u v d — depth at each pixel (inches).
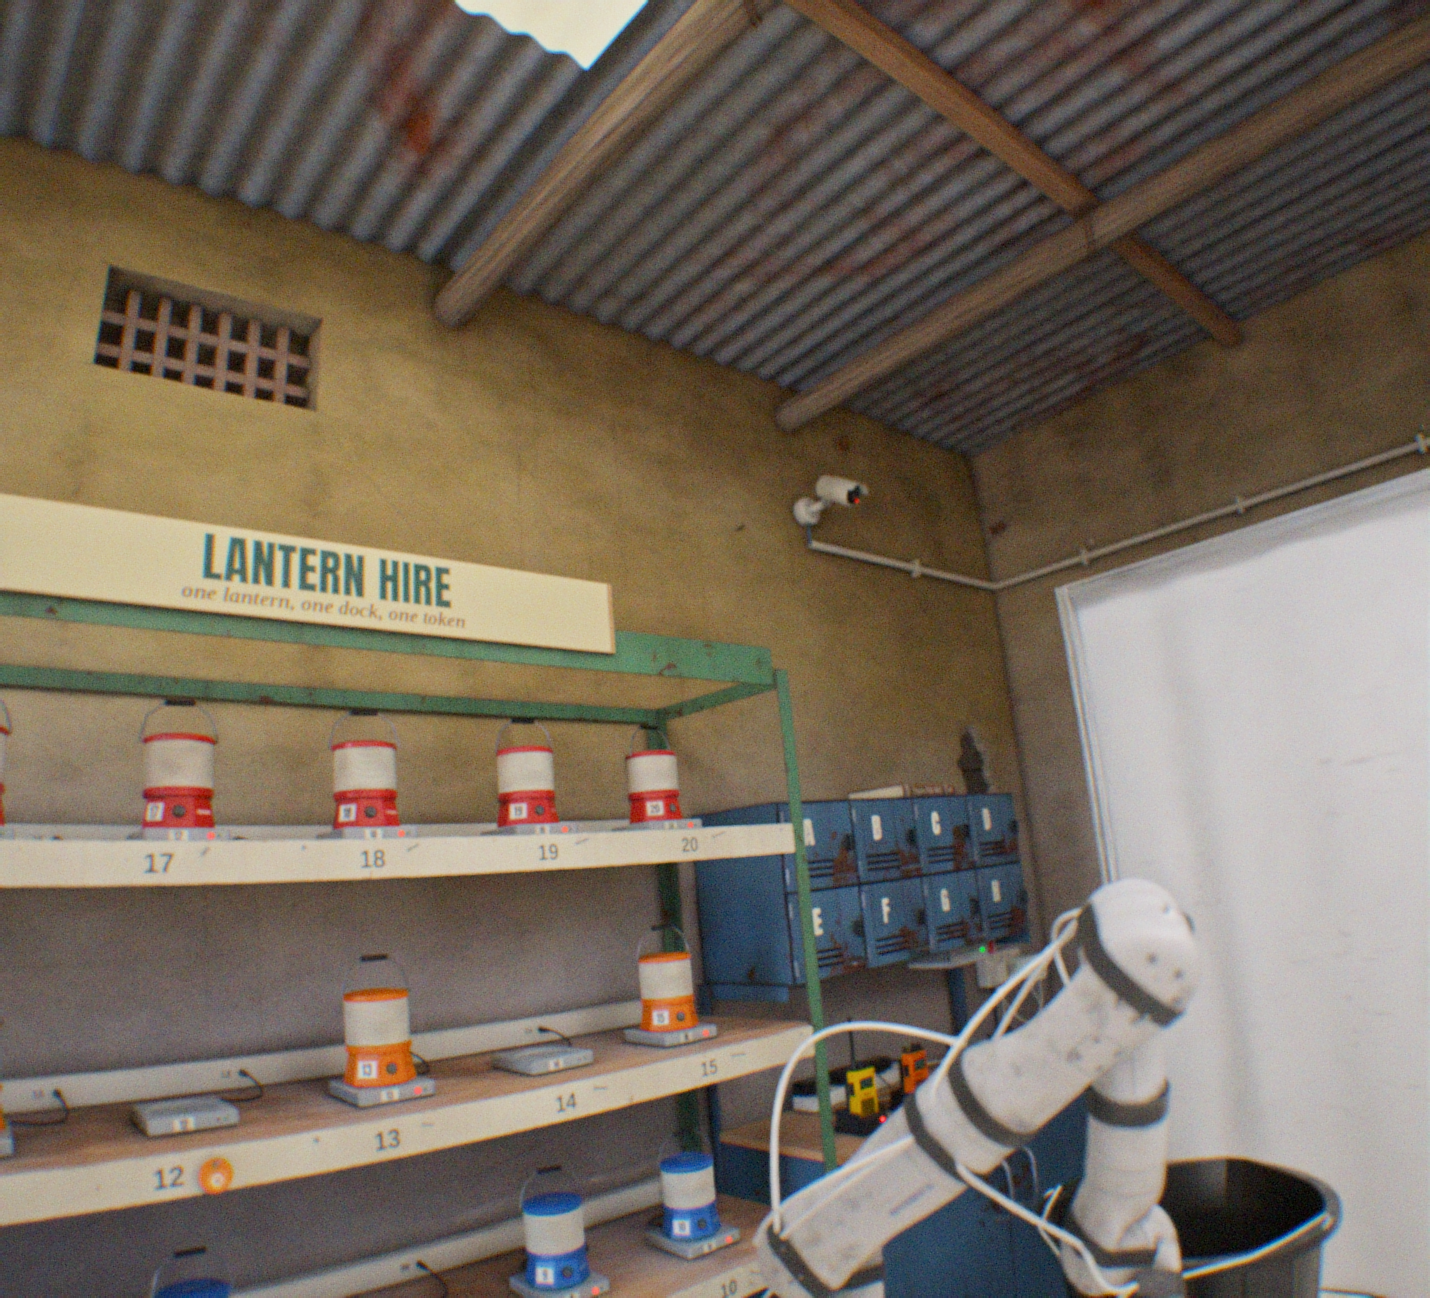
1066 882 110.96
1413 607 46.10
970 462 127.65
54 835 48.99
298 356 70.33
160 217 62.77
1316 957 47.99
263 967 56.22
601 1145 68.01
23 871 36.51
